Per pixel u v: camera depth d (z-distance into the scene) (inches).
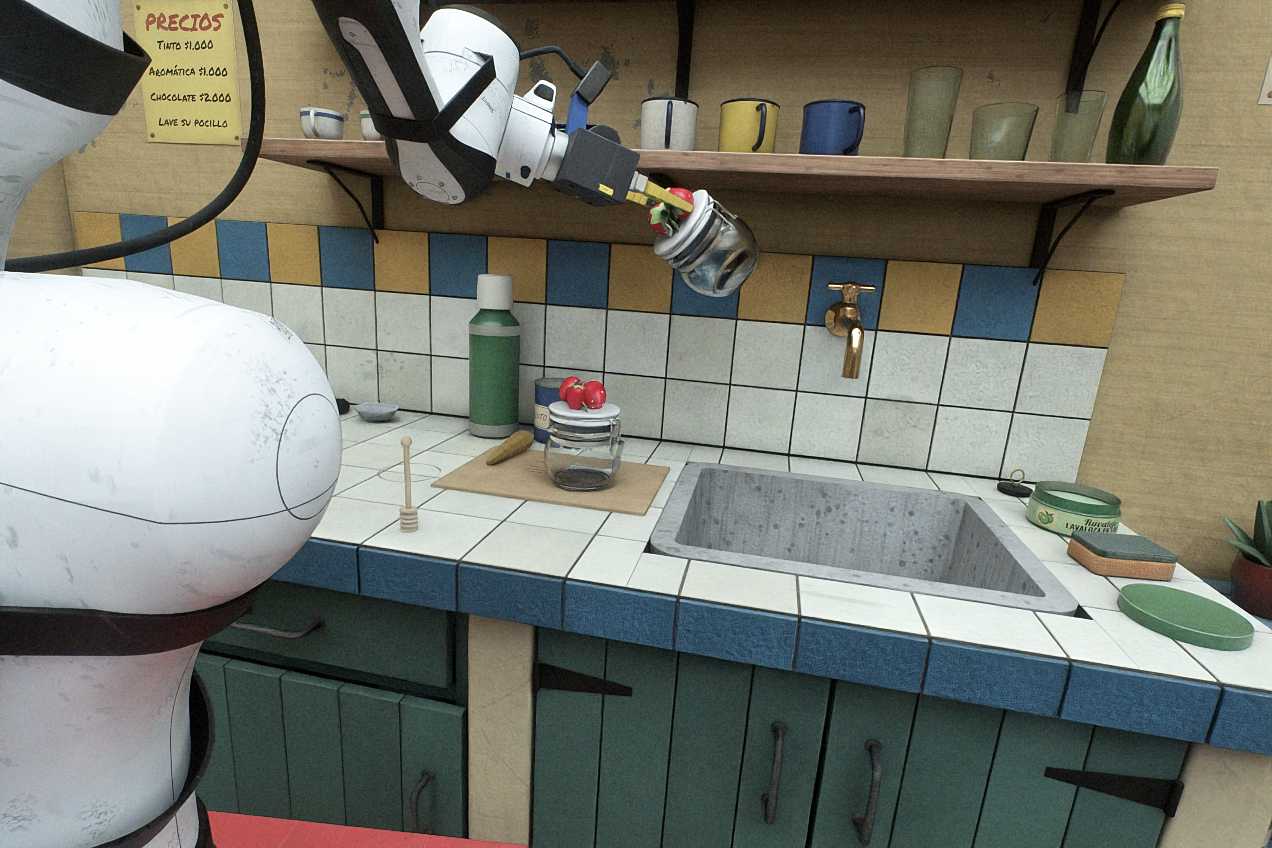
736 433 45.12
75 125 8.47
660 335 44.66
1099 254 38.41
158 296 7.78
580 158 27.59
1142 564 28.32
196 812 11.40
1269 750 21.12
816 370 43.03
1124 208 37.62
